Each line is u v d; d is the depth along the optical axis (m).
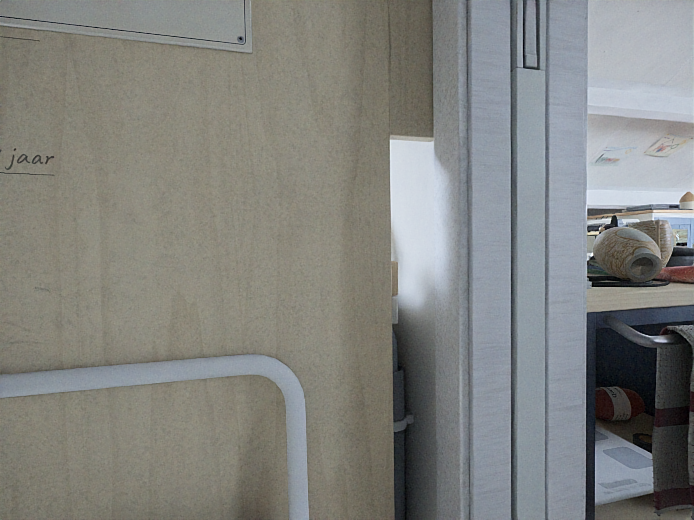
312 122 0.415
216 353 0.397
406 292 0.567
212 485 0.400
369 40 0.429
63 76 0.355
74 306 0.363
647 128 2.567
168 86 0.378
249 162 0.400
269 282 0.409
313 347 0.423
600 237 0.633
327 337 0.427
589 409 0.472
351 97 0.426
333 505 0.434
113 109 0.367
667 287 0.507
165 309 0.383
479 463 0.400
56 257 0.358
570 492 0.431
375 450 0.445
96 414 0.371
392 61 0.437
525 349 0.408
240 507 0.408
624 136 2.608
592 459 0.476
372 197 0.435
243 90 0.396
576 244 0.424
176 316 0.386
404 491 0.540
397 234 0.597
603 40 1.915
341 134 0.424
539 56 0.403
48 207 0.355
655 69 2.127
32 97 0.350
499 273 0.400
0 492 0.352
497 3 0.390
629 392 0.884
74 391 0.365
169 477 0.389
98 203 0.366
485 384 0.399
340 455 0.434
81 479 0.369
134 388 0.378
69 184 0.359
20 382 0.336
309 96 0.414
